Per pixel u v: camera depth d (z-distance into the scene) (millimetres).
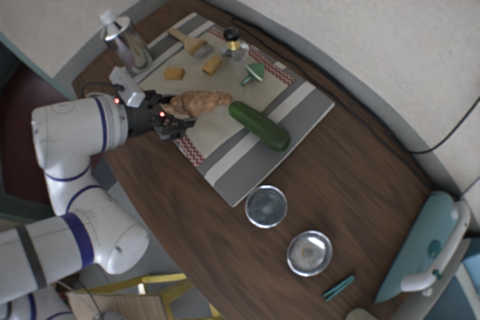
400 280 317
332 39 429
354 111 491
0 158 1791
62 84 684
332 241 418
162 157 524
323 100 498
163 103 516
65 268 218
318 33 449
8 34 352
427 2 175
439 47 214
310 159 475
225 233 455
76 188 322
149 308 533
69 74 682
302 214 444
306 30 473
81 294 563
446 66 223
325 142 480
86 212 293
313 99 502
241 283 420
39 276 172
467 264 272
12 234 168
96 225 287
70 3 475
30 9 365
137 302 542
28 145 1711
